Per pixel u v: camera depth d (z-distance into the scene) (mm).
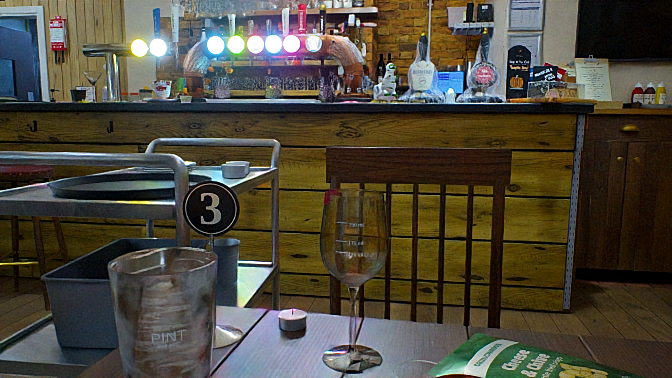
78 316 1056
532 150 2613
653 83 3473
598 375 505
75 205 934
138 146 2954
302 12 3116
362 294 1127
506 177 1093
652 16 3374
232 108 2771
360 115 2711
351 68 2890
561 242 2628
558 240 2629
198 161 2901
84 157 918
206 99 2854
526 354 554
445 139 2654
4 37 5631
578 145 2547
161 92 2904
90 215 933
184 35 4672
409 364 572
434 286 2771
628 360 585
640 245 3124
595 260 3180
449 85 4558
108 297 1042
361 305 1127
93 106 2907
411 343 626
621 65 3491
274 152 1644
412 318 1120
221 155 2873
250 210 2888
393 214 2754
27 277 3222
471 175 1106
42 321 1196
